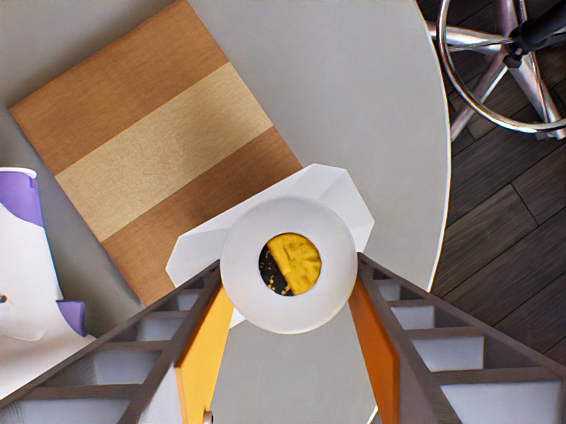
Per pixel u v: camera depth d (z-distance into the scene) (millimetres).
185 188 243
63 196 242
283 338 248
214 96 246
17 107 237
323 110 255
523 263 1138
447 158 258
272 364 247
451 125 1038
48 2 244
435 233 256
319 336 250
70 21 245
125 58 243
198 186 243
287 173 247
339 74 256
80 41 245
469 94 925
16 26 243
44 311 209
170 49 245
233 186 245
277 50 254
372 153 256
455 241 1125
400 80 259
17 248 211
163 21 245
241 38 252
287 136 252
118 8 247
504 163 1143
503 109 1148
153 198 241
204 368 69
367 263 99
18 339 201
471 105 930
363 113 256
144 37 244
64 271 240
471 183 1134
